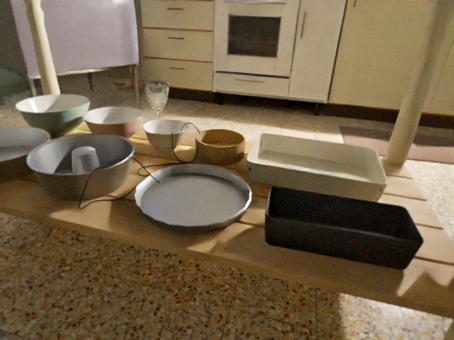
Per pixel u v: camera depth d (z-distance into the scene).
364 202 0.591
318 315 0.712
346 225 0.617
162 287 0.768
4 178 0.731
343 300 0.752
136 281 0.782
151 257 0.859
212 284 0.782
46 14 1.534
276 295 0.758
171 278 0.794
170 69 2.224
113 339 0.643
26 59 1.533
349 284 0.493
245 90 2.127
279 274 0.519
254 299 0.745
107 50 1.836
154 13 2.085
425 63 0.784
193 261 0.851
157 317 0.693
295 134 1.777
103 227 0.598
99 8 1.724
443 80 1.795
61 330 0.657
